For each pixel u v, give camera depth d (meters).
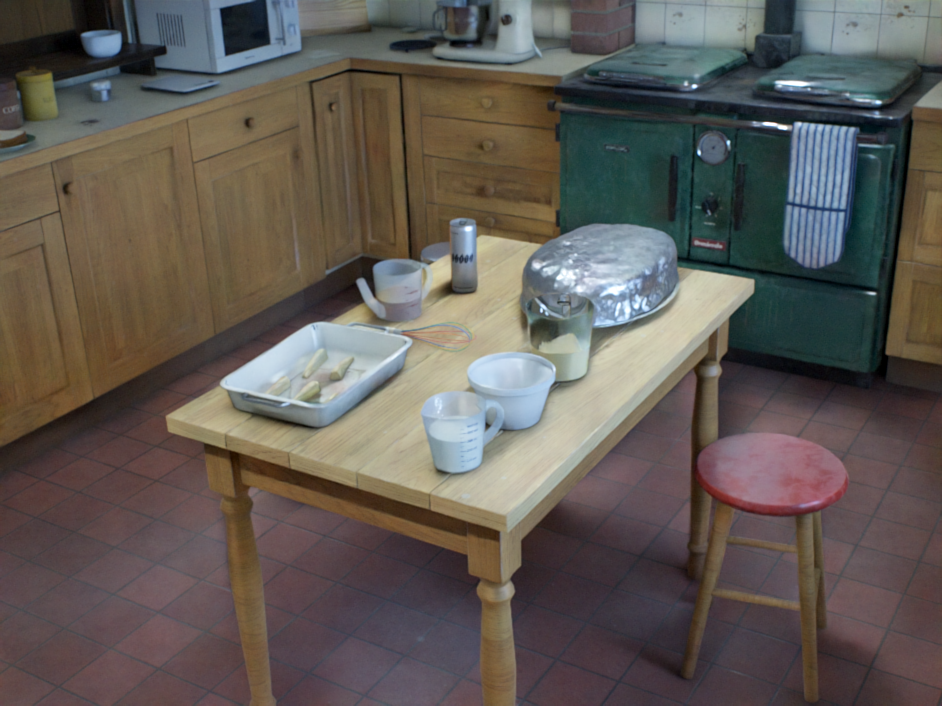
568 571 2.970
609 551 3.044
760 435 2.601
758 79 3.681
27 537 3.194
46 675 2.674
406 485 1.888
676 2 4.300
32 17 4.047
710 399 2.709
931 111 3.403
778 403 3.755
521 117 4.137
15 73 3.794
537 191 4.217
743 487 2.406
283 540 3.140
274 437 2.048
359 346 2.329
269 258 4.260
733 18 4.215
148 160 3.685
